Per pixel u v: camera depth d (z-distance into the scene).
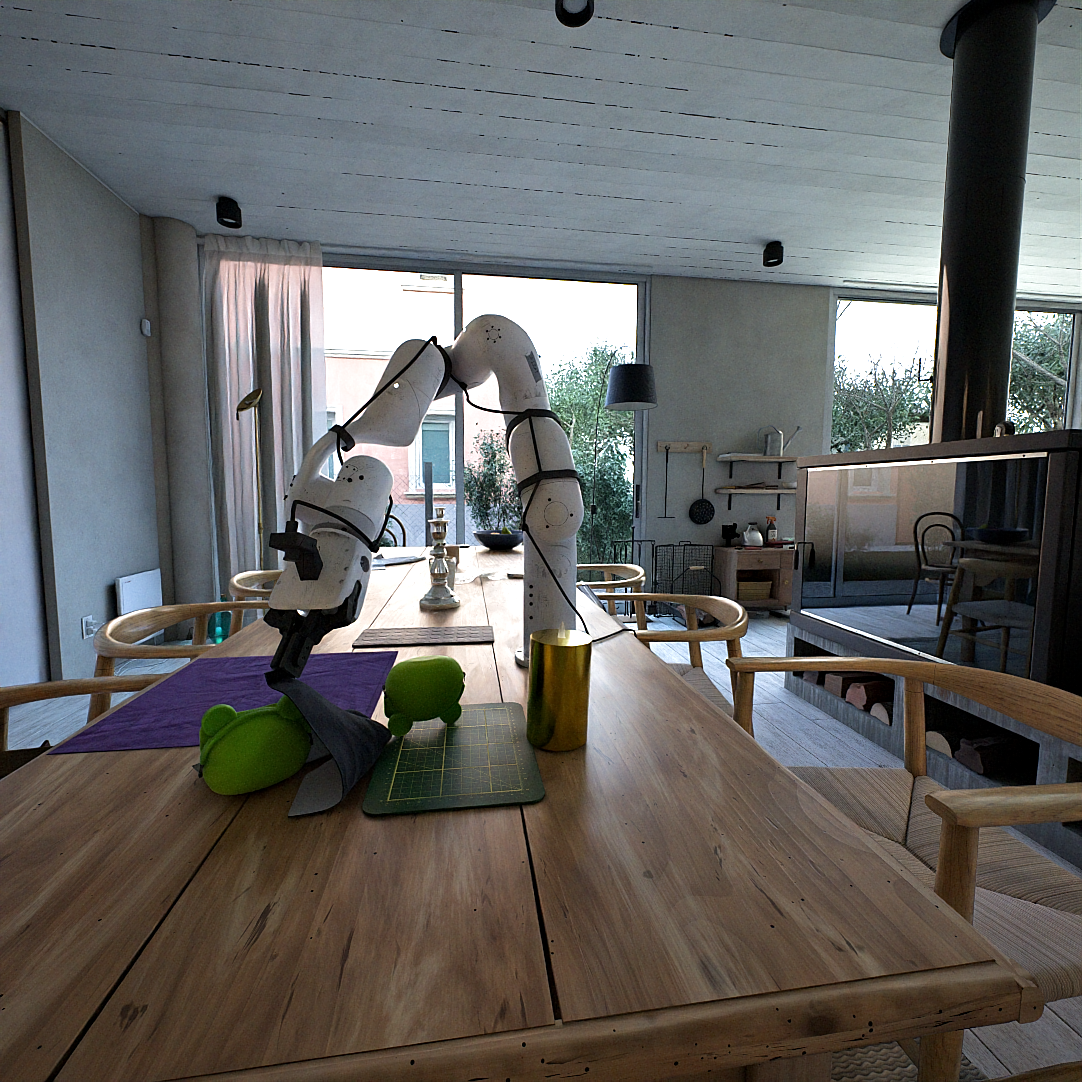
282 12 1.984
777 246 3.755
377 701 0.743
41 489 2.654
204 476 3.727
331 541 0.644
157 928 0.362
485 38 2.094
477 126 2.600
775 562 4.298
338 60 2.206
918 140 2.687
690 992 0.314
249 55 2.182
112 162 2.893
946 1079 0.626
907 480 2.036
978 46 1.950
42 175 2.637
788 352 4.574
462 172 2.976
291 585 0.613
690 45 2.123
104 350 3.081
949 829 0.621
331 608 0.591
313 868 0.415
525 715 0.700
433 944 0.347
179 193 3.195
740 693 1.121
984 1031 1.031
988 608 1.724
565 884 0.399
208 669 0.873
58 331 2.732
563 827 0.467
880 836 0.974
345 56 2.185
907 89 2.348
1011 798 0.620
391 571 1.966
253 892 0.390
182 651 1.184
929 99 2.407
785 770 0.568
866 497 2.244
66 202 2.795
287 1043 0.284
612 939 0.351
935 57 2.177
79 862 0.420
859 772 1.146
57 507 2.716
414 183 3.079
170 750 0.602
